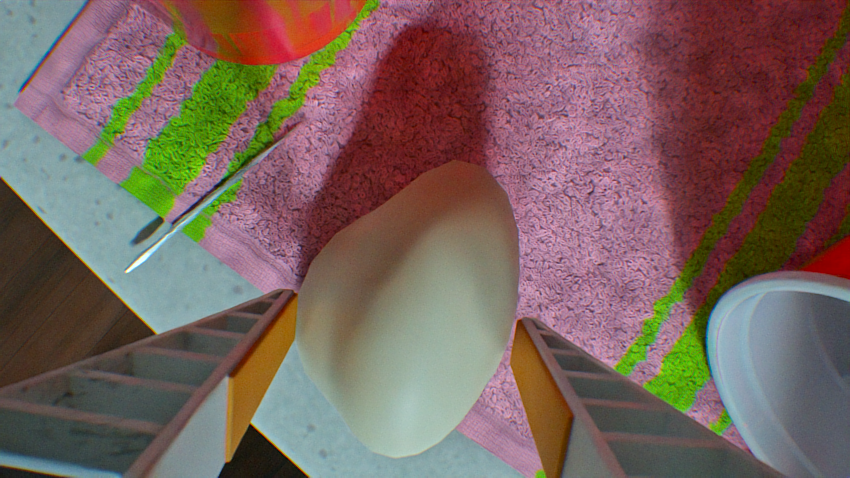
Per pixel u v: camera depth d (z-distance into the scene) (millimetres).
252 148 158
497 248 123
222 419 89
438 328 111
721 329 149
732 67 168
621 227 165
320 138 160
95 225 160
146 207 161
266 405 162
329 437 163
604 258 165
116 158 156
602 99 166
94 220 160
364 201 160
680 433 92
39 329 979
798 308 160
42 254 981
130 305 161
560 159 165
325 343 130
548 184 164
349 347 120
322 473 163
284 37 137
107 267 160
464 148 163
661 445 83
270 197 159
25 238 980
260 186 158
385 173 161
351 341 119
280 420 162
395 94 162
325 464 163
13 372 975
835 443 158
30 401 76
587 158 165
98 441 70
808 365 164
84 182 160
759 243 168
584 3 166
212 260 162
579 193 165
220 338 104
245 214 158
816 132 170
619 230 165
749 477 79
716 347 154
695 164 167
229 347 105
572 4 165
